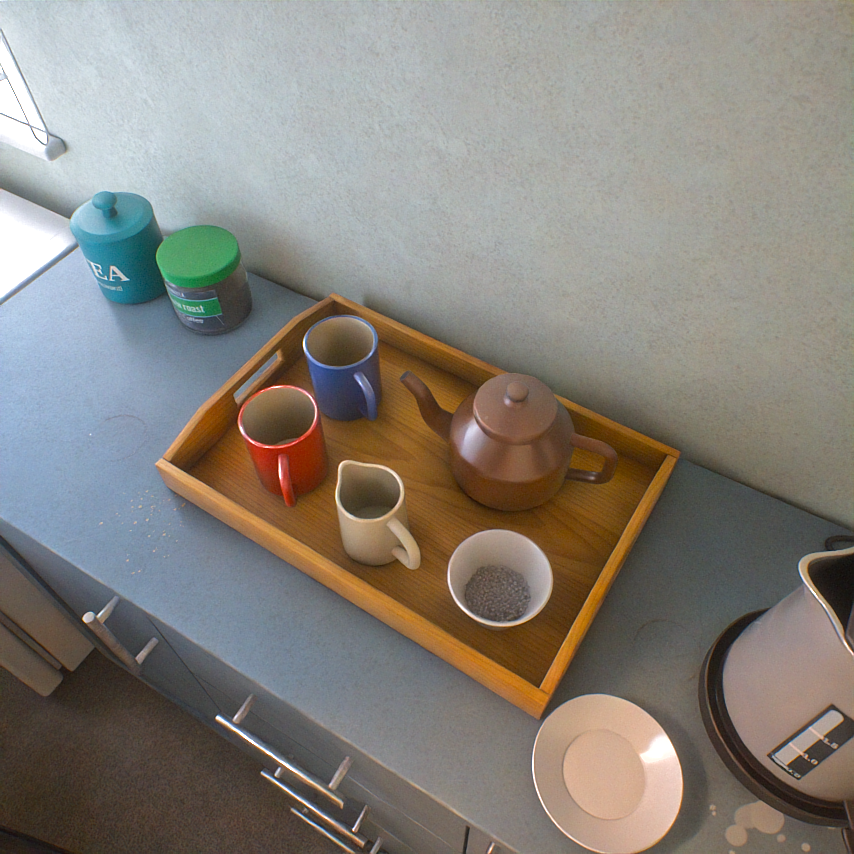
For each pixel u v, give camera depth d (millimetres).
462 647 667
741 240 636
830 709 525
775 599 737
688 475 825
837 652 503
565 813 614
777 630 574
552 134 659
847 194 564
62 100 1015
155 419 883
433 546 767
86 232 921
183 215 1059
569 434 746
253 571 763
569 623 716
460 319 901
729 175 601
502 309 850
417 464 828
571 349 837
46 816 1410
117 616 1040
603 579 685
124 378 922
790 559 763
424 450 839
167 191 1037
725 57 542
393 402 882
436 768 649
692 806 628
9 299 1009
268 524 745
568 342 832
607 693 685
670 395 807
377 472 733
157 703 1531
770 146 569
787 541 775
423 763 651
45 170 1174
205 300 913
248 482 817
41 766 1462
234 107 848
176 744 1483
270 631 724
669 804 615
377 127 758
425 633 679
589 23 575
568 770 642
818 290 631
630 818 617
